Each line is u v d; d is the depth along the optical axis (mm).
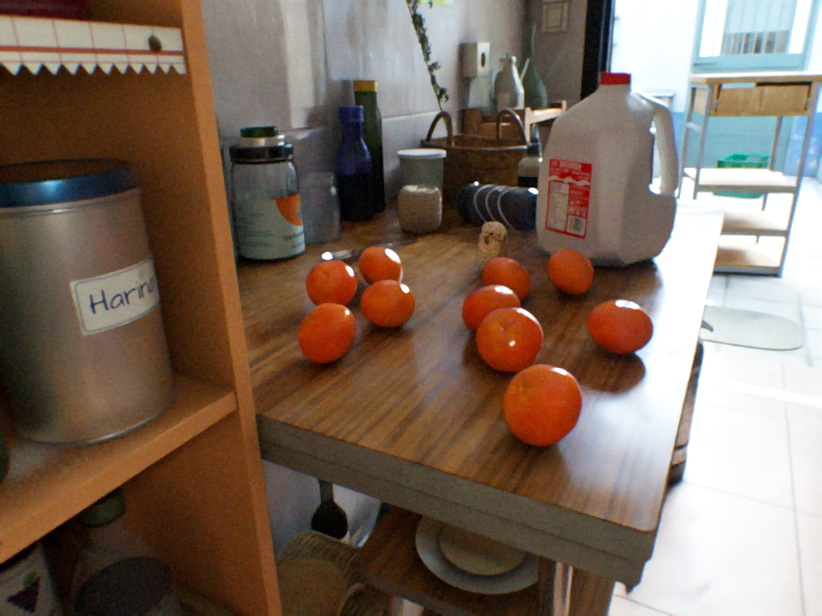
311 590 991
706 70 5987
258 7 905
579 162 778
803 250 3520
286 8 958
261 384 532
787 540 1363
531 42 1949
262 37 921
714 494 1517
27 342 361
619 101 766
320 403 498
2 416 427
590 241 788
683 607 1200
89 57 317
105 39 323
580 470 405
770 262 3107
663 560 1317
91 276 361
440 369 550
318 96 1062
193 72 375
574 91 1935
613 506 370
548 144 819
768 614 1180
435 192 1013
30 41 290
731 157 5340
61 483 353
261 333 640
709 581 1260
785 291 2882
